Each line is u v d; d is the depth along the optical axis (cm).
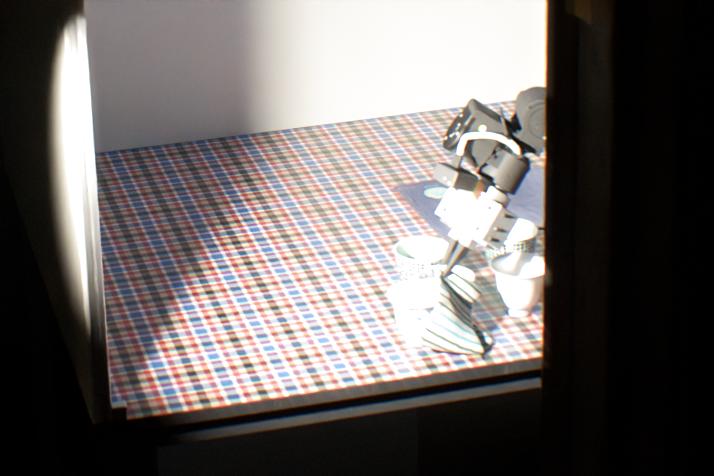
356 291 275.7
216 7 328.4
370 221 298.3
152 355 260.9
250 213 304.0
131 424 245.2
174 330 267.5
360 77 337.1
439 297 254.9
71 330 255.9
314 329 265.3
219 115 334.1
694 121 95.9
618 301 104.8
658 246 100.3
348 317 268.1
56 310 271.5
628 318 105.0
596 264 105.8
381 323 265.8
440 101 341.4
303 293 276.1
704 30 94.3
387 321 266.2
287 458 373.7
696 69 95.0
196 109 333.0
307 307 271.8
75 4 228.4
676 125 96.7
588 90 106.9
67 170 240.6
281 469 374.2
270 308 272.2
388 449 378.1
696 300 98.7
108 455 247.0
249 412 248.0
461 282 259.0
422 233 293.0
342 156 324.0
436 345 254.3
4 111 316.3
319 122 338.1
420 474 386.5
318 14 332.3
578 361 112.6
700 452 101.4
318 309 271.0
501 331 261.3
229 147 330.8
